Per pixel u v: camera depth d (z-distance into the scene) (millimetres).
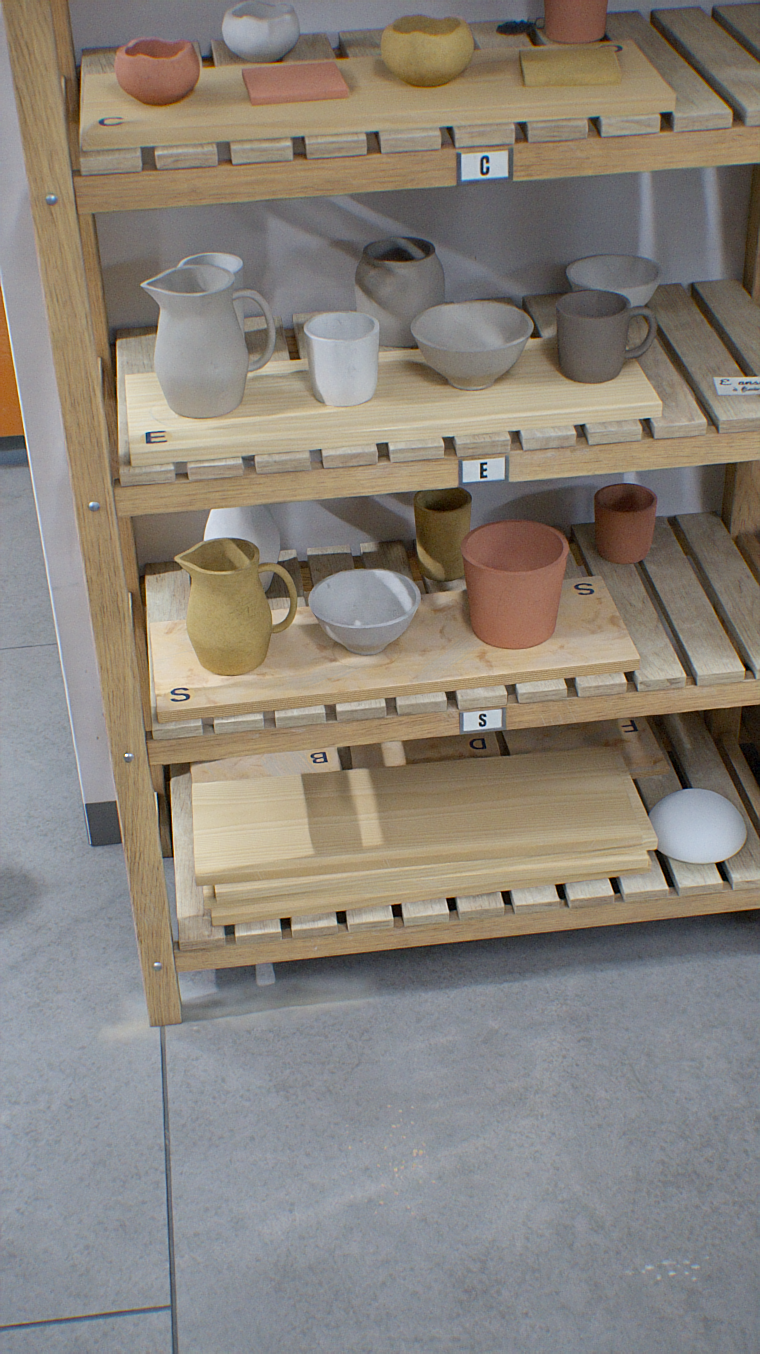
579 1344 2029
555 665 2224
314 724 2203
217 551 2213
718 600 2375
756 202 2279
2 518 3624
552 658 2237
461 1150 2262
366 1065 2384
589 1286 2091
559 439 2018
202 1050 2416
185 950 2384
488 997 2479
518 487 2506
